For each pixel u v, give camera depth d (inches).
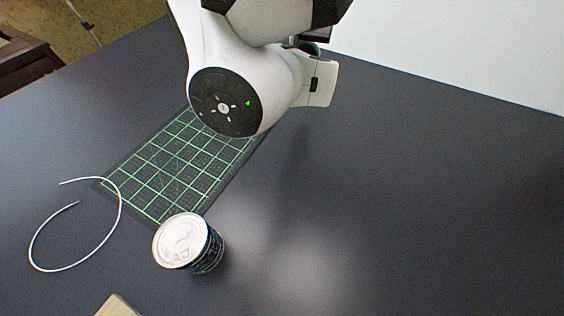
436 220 18.75
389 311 15.05
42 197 19.89
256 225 18.46
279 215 18.97
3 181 20.84
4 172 21.42
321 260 16.90
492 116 26.09
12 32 46.75
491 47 24.63
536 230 18.28
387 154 22.80
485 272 16.45
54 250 17.27
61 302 15.30
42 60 44.66
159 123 25.29
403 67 30.98
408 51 29.13
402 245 17.56
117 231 18.14
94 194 20.08
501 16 22.42
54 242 17.62
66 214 18.98
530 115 26.21
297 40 13.03
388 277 16.24
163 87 29.11
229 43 6.86
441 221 18.70
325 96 11.95
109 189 20.26
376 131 24.66
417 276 16.28
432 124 25.31
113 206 19.41
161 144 23.36
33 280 16.07
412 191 20.34
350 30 30.79
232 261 16.85
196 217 14.53
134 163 21.94
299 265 16.70
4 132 24.43
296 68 10.38
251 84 6.56
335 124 25.27
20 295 15.53
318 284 15.97
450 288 15.84
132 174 21.20
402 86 29.36
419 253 17.21
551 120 25.73
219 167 21.69
